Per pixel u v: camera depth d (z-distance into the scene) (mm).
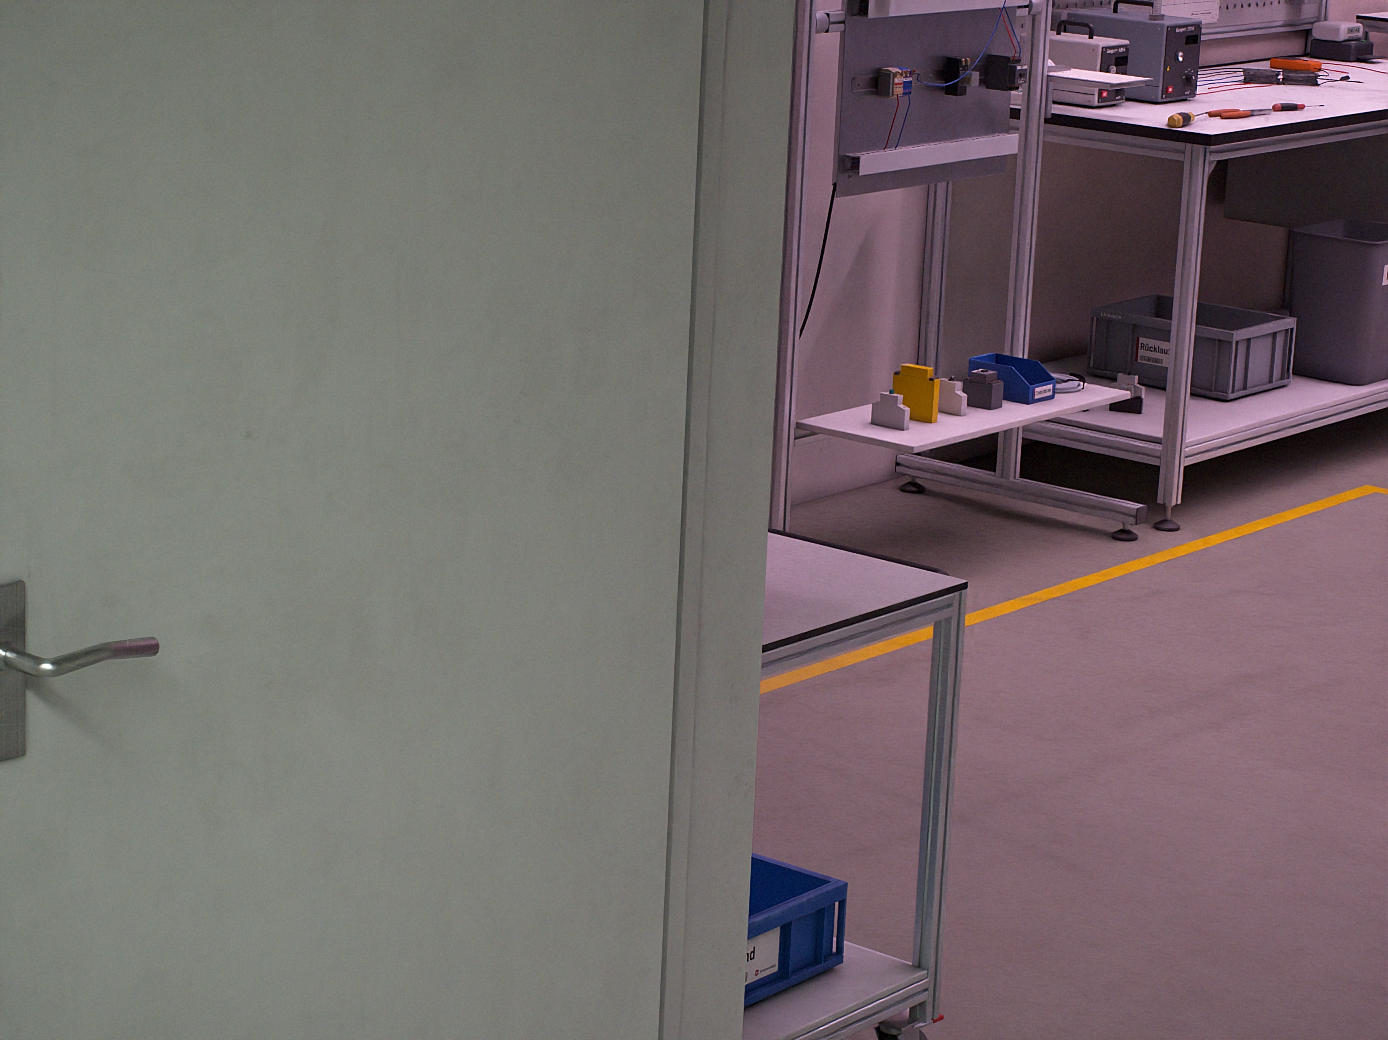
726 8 3348
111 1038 2905
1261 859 5417
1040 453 8225
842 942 4330
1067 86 7638
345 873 3094
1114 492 7858
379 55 2925
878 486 7812
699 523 3454
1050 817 5573
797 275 6814
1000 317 8124
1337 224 8413
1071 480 7958
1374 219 8492
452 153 3019
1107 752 5928
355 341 2970
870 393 7756
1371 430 8656
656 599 3369
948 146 7072
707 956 3633
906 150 6955
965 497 7744
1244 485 7987
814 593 4153
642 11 3180
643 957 3467
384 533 3046
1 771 2751
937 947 4360
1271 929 5110
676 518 3369
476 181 3050
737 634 3563
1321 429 8641
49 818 2801
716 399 3457
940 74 7067
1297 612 6895
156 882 2910
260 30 2812
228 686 2932
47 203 2673
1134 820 5577
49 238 2682
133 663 2840
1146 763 5877
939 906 4351
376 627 3062
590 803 3351
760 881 4385
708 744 3560
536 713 3260
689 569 3456
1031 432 7710
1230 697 6287
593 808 3356
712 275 3393
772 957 4225
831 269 7544
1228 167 8734
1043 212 8184
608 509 3284
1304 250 8209
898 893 5191
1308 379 8251
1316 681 6415
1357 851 5475
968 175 7222
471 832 3219
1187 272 7374
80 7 2661
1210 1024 4734
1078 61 7608
